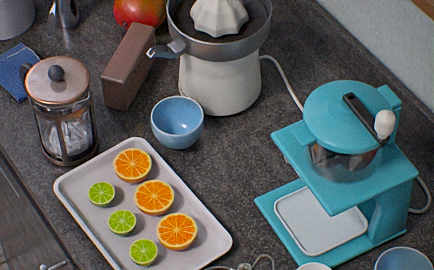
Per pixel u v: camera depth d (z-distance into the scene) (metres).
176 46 1.604
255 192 1.629
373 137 1.332
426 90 1.655
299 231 1.560
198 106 1.662
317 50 1.828
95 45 1.838
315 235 1.555
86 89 1.549
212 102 1.691
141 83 1.769
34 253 1.945
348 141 1.357
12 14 1.810
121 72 1.686
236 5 1.591
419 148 1.685
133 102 1.751
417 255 1.487
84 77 1.560
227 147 1.688
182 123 1.703
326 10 1.809
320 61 1.811
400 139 1.697
